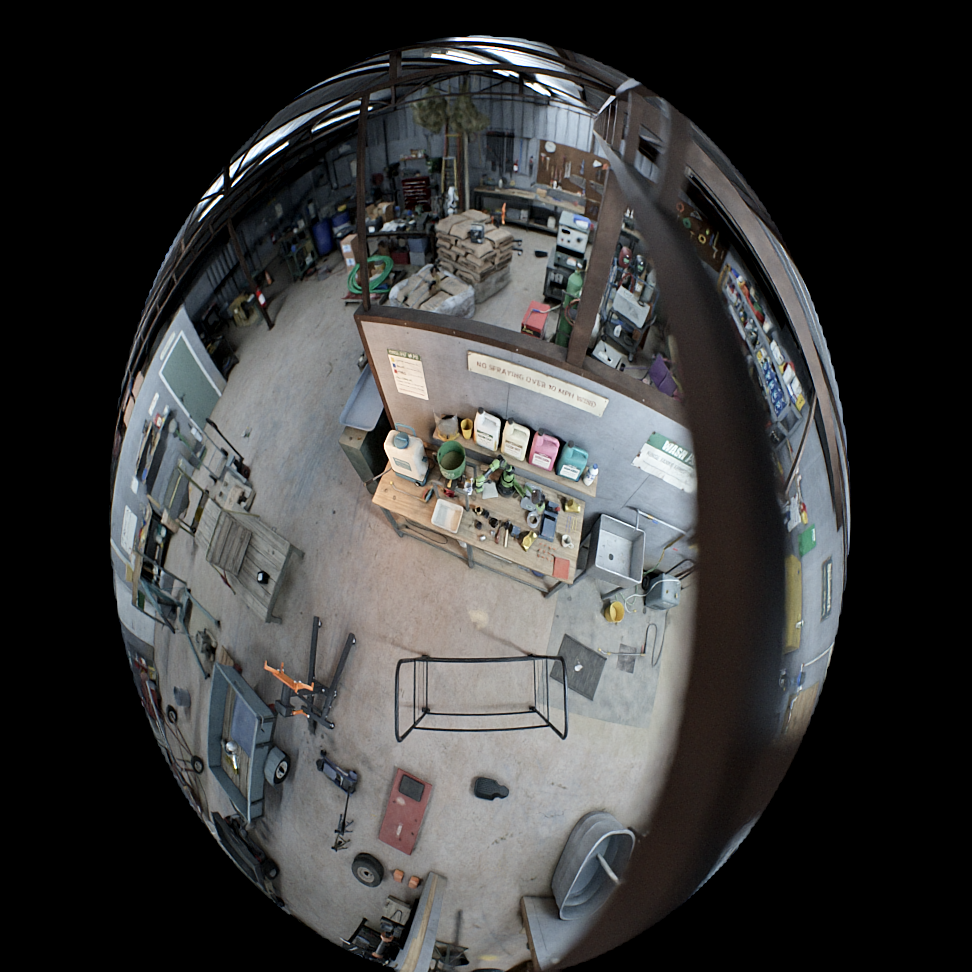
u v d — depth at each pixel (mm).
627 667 2797
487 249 4123
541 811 2282
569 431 1905
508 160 4952
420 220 4721
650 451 1701
